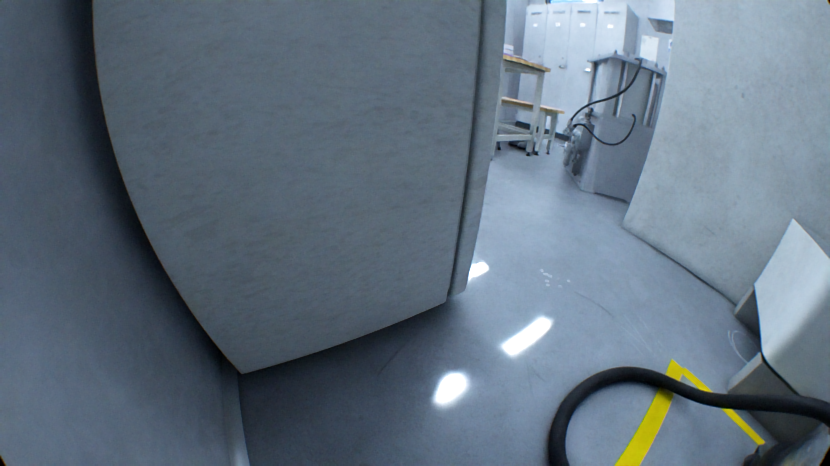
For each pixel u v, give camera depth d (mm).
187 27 148
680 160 683
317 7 206
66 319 86
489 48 329
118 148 158
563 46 2369
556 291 674
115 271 179
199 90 188
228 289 308
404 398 427
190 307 284
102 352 120
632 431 303
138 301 213
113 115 140
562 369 462
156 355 213
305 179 301
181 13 137
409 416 395
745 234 465
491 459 319
